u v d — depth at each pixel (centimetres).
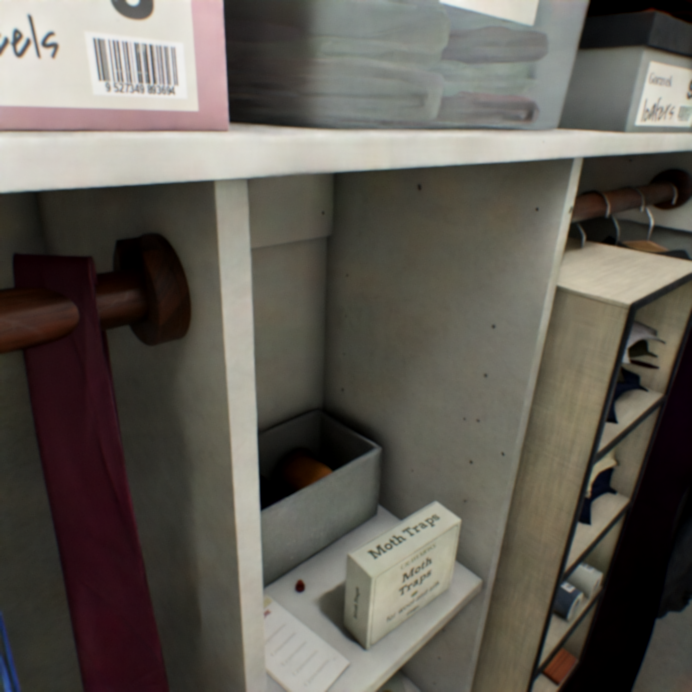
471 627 77.3
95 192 38.1
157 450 42.7
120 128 23.5
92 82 22.2
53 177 19.8
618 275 61.7
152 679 40.9
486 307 61.2
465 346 64.9
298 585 69.6
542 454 64.2
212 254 27.8
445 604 68.9
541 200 53.2
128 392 44.5
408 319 70.8
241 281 28.7
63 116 21.8
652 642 118.9
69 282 28.1
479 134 37.6
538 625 71.6
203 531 39.6
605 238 96.8
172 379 36.4
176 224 30.0
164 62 23.9
